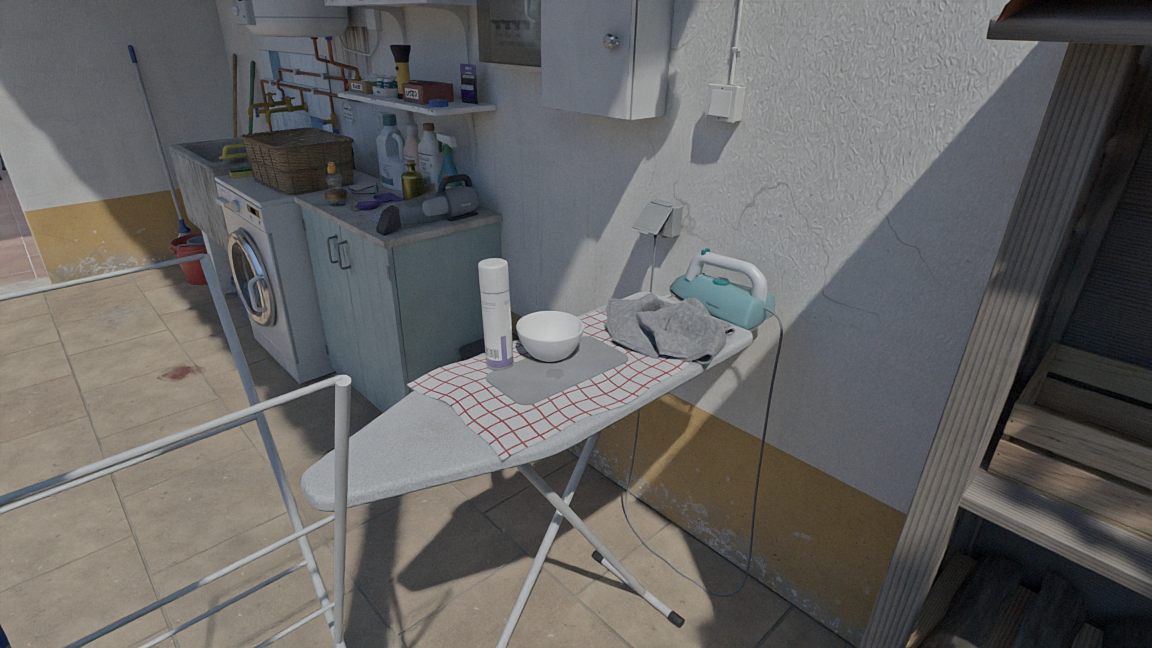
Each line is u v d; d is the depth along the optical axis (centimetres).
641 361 126.0
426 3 186.2
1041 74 100.5
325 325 267.3
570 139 186.7
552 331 130.7
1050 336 105.5
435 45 223.7
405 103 208.2
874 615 99.7
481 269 113.6
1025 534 79.2
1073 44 61.4
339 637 91.5
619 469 218.0
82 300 359.2
